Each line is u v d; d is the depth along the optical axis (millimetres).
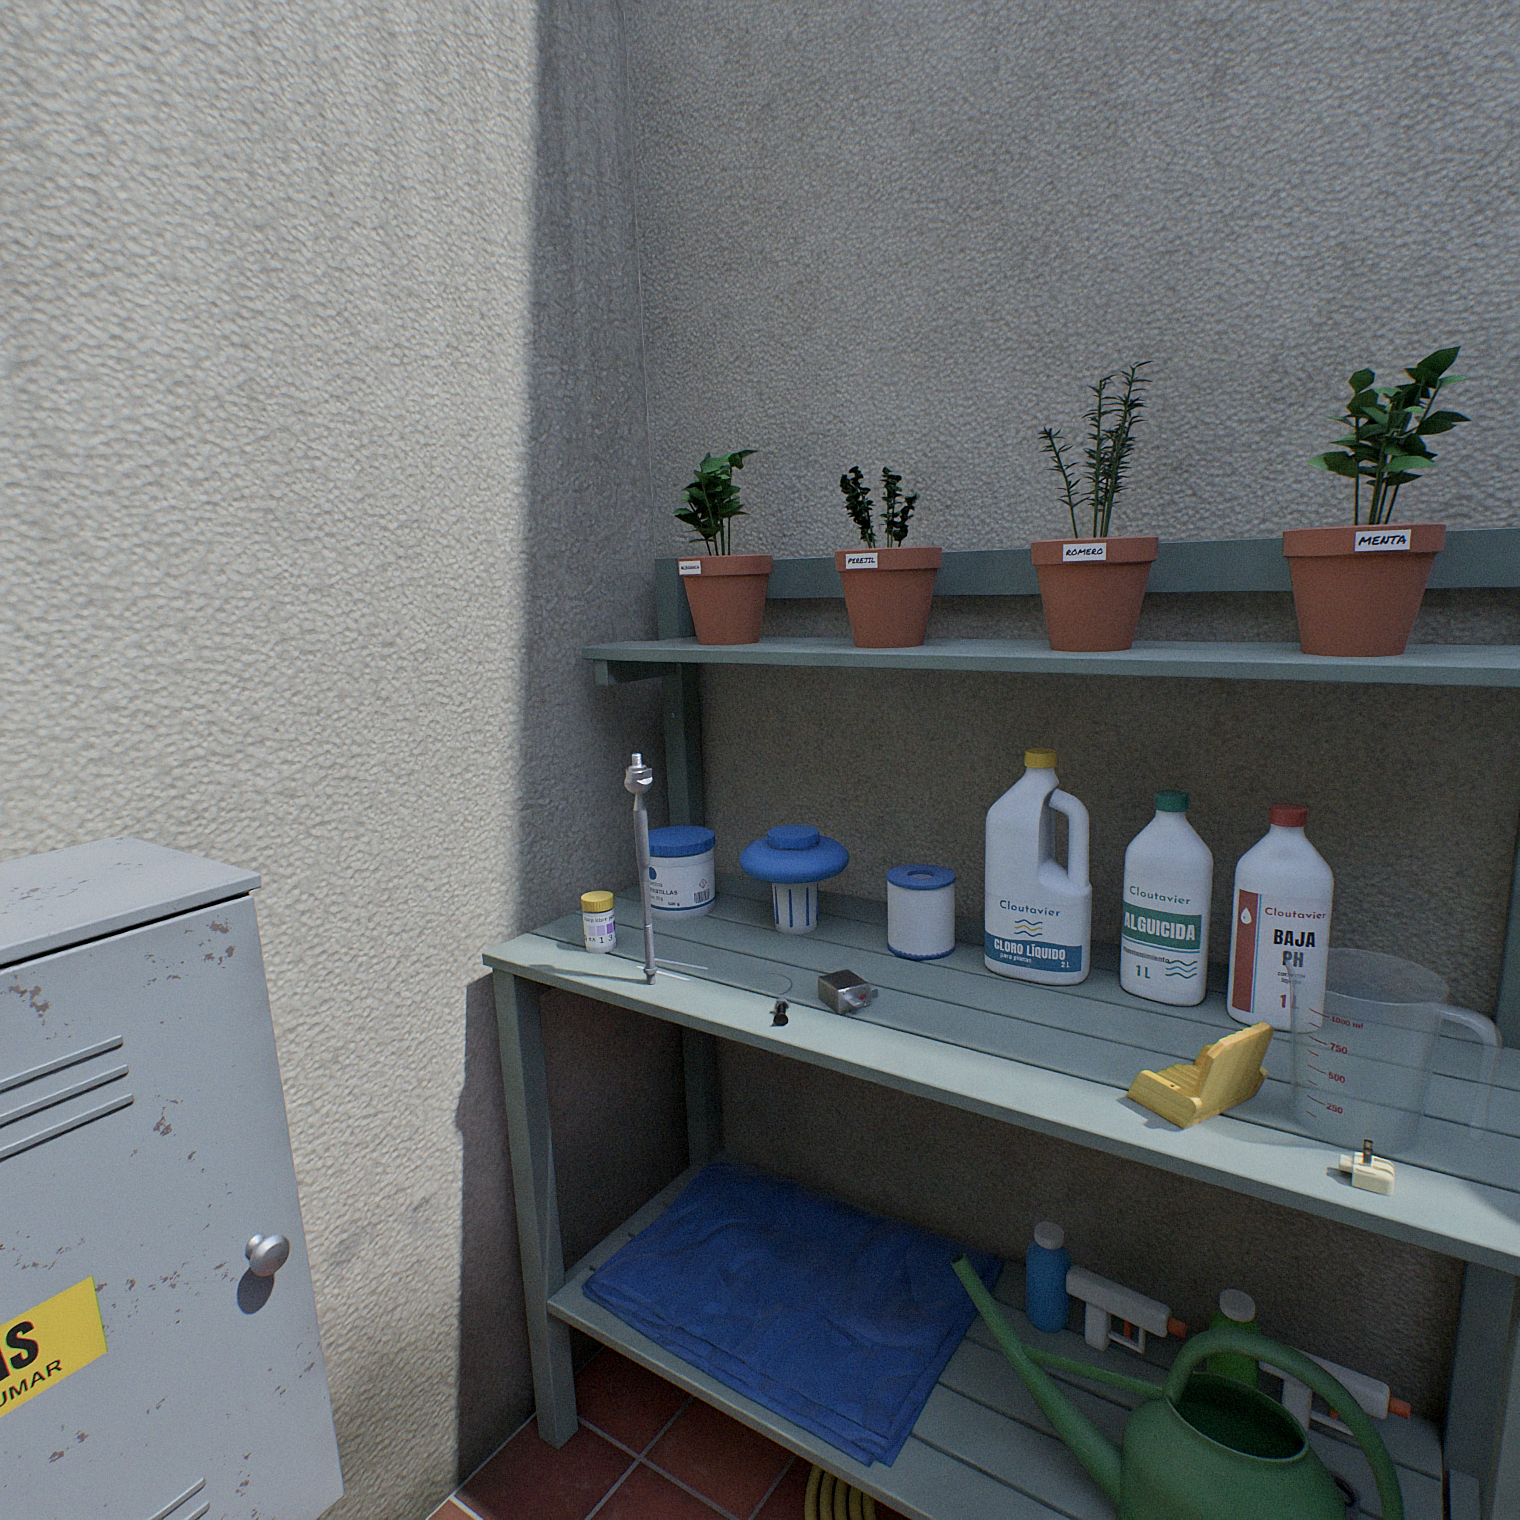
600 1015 1612
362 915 1223
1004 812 1167
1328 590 939
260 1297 864
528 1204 1409
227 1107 825
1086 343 1191
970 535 1319
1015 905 1174
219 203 1013
